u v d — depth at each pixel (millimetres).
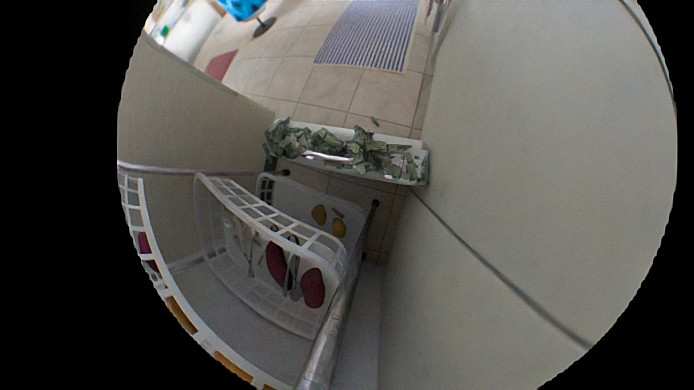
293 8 804
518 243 61
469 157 166
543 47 61
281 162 651
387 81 730
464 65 239
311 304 183
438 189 241
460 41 282
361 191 659
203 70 688
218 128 265
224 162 308
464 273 95
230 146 332
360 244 250
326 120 690
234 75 697
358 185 662
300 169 654
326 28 768
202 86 164
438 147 307
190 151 159
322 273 240
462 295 80
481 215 111
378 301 361
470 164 159
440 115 351
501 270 62
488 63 150
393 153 312
